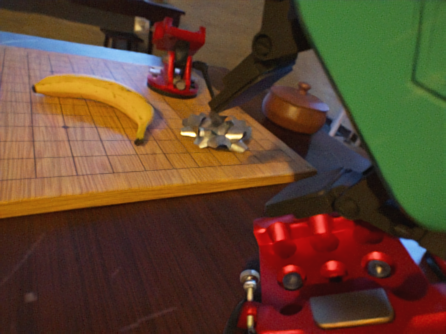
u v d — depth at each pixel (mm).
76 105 372
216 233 269
